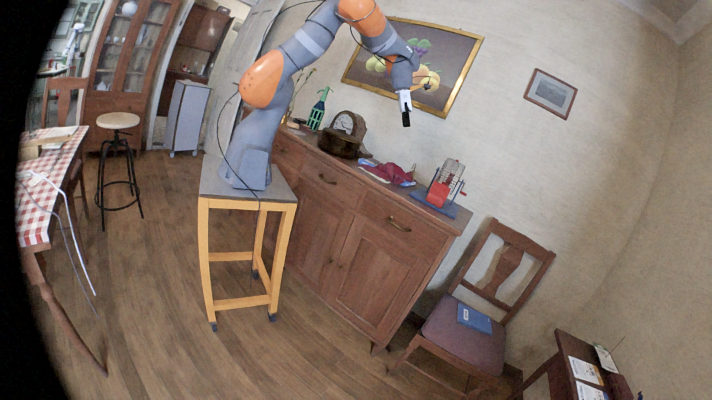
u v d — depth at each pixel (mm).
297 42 558
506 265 1139
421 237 891
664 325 398
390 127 1394
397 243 930
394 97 1337
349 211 1001
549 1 902
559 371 546
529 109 1086
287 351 877
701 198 411
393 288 972
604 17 772
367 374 969
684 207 520
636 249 813
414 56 857
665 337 361
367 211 967
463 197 1279
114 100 657
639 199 879
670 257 529
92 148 557
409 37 1267
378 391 892
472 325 1009
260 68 538
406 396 917
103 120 382
